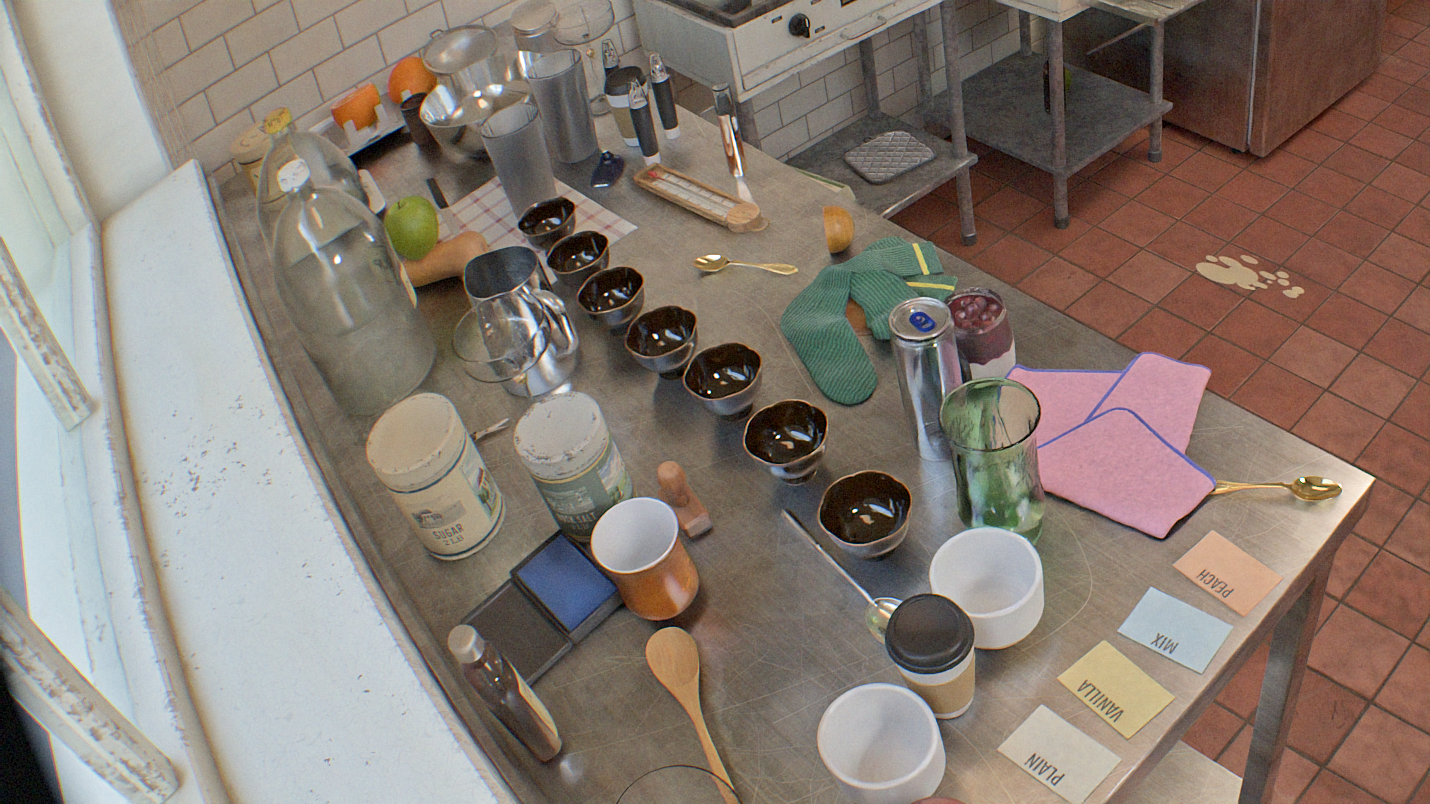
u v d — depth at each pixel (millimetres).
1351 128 3228
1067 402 1070
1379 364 2431
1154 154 3033
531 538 903
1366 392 2361
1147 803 1421
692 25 1902
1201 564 918
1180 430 1033
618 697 782
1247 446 1029
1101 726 796
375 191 1337
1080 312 2555
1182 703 813
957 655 733
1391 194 2961
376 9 1589
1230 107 2980
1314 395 2352
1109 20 3088
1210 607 886
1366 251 2755
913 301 946
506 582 851
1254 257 2728
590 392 1060
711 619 853
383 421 835
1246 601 888
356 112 1459
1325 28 2999
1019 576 877
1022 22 3085
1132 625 868
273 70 1443
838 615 867
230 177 1430
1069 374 1100
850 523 921
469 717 686
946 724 792
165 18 1204
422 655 729
